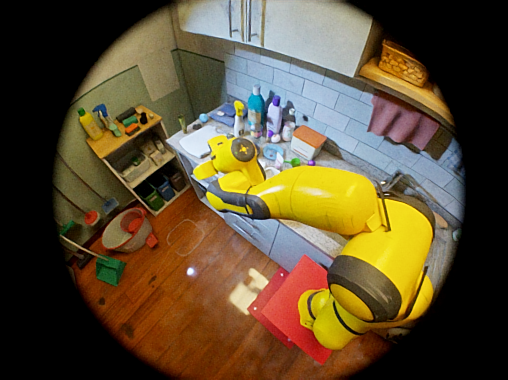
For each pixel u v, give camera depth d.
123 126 1.216
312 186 0.274
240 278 1.522
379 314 0.187
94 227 1.551
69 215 1.273
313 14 0.464
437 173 0.776
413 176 0.876
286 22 0.527
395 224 0.235
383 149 0.897
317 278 0.826
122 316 1.285
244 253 1.639
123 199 1.697
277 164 0.953
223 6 0.597
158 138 1.546
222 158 0.506
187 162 1.379
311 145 0.976
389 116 0.697
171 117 1.676
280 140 1.164
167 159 1.571
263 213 0.349
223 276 1.525
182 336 1.256
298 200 0.291
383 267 0.202
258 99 1.057
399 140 0.726
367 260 0.214
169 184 1.755
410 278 0.198
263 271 1.559
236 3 0.563
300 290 0.796
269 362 1.187
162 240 1.671
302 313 0.716
